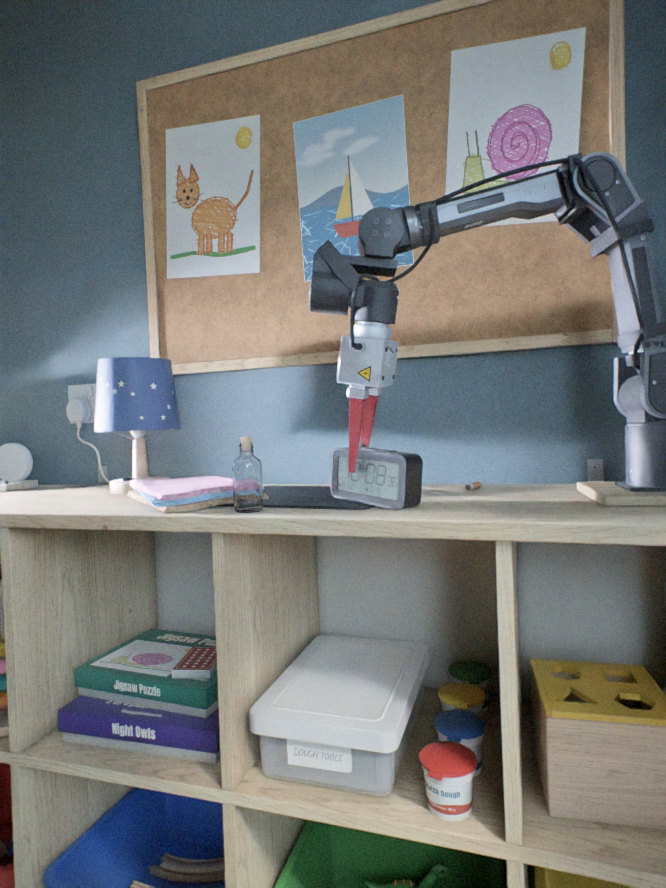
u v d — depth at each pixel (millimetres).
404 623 1041
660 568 908
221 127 1126
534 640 972
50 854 929
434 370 1032
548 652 966
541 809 706
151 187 1181
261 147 1104
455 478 1029
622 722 672
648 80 911
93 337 1261
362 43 1035
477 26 973
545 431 978
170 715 866
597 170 712
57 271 1284
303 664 926
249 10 1114
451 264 1002
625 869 614
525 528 623
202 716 856
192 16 1153
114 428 1001
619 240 713
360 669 899
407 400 1050
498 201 734
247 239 1119
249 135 1108
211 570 1162
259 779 784
